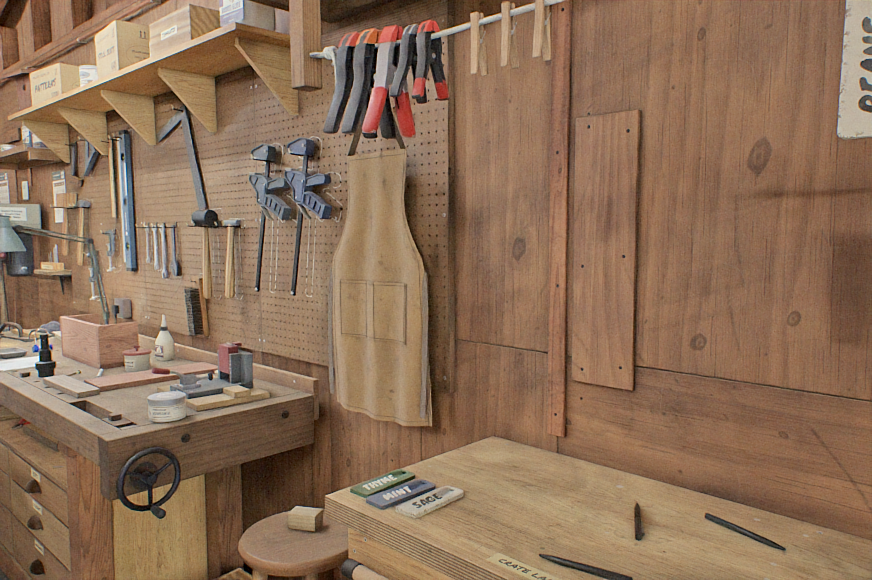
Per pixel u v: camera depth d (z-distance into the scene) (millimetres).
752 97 1148
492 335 1586
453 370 1676
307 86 1108
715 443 1234
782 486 1160
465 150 1604
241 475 2480
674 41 1234
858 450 1077
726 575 961
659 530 1101
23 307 4260
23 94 3209
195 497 2278
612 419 1379
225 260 2402
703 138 1209
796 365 1130
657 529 1104
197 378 1979
